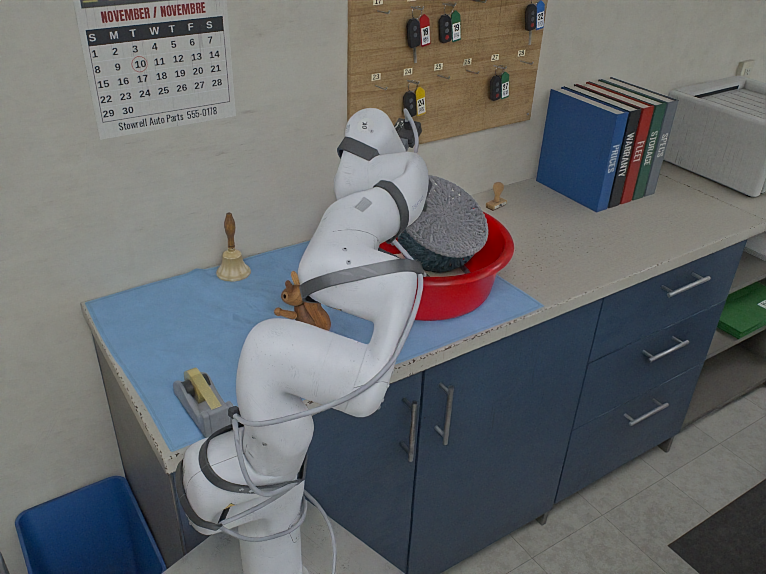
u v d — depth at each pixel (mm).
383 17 1685
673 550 2198
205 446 902
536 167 2258
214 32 1499
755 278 2290
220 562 1253
